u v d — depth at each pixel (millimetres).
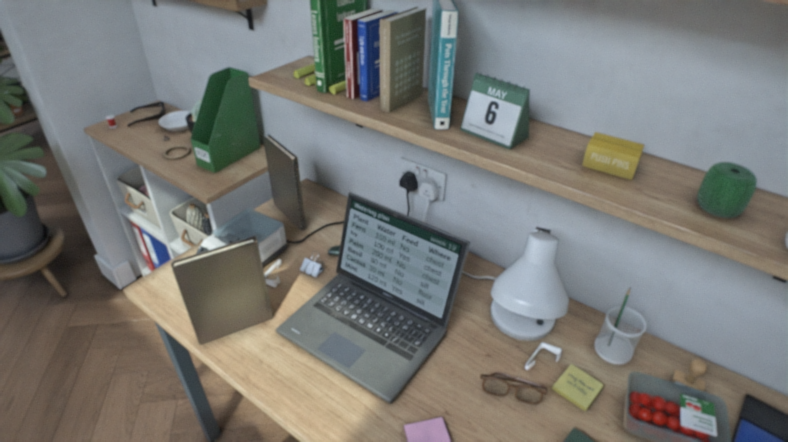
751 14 731
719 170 746
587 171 875
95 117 1866
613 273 1115
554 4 909
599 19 874
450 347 1077
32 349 1939
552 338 1098
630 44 863
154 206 1735
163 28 1761
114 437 1649
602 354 1049
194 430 1681
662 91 868
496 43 1019
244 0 1314
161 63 1889
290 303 1178
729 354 1030
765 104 777
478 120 966
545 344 1069
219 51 1619
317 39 1074
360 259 1173
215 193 1448
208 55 1669
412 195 1394
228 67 1544
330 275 1257
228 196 1492
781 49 728
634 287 1099
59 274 2299
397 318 1121
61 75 1709
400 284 1124
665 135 901
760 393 975
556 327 1123
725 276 956
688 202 799
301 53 1387
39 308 2121
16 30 1541
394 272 1126
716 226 747
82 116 1824
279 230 1276
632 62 875
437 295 1076
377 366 1016
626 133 945
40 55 1628
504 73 1042
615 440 900
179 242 1837
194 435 1666
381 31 968
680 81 841
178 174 1531
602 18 870
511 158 909
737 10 740
